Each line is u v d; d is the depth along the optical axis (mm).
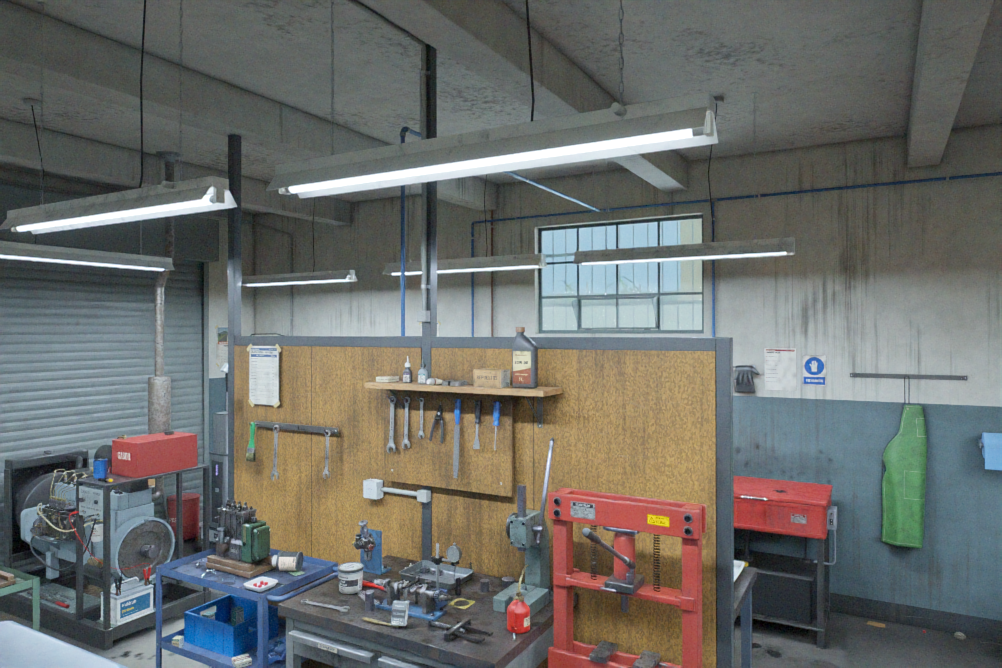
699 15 2769
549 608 2523
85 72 2880
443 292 6235
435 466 2959
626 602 2288
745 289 4950
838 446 4650
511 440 2777
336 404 3288
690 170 5146
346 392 3257
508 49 2684
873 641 4216
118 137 4485
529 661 2417
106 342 5986
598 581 2329
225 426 5727
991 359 4234
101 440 5924
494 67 2742
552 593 2610
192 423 6703
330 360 3308
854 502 4601
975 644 4168
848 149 4627
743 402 4953
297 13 2743
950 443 4336
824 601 4558
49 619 4412
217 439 5783
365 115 4046
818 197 4716
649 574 2534
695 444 2454
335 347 3292
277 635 3258
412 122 4185
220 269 7062
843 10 2726
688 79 3477
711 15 2769
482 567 2886
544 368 2748
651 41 3018
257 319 7420
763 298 4889
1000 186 4214
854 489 4601
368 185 1921
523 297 5833
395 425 3066
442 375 2989
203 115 3382
